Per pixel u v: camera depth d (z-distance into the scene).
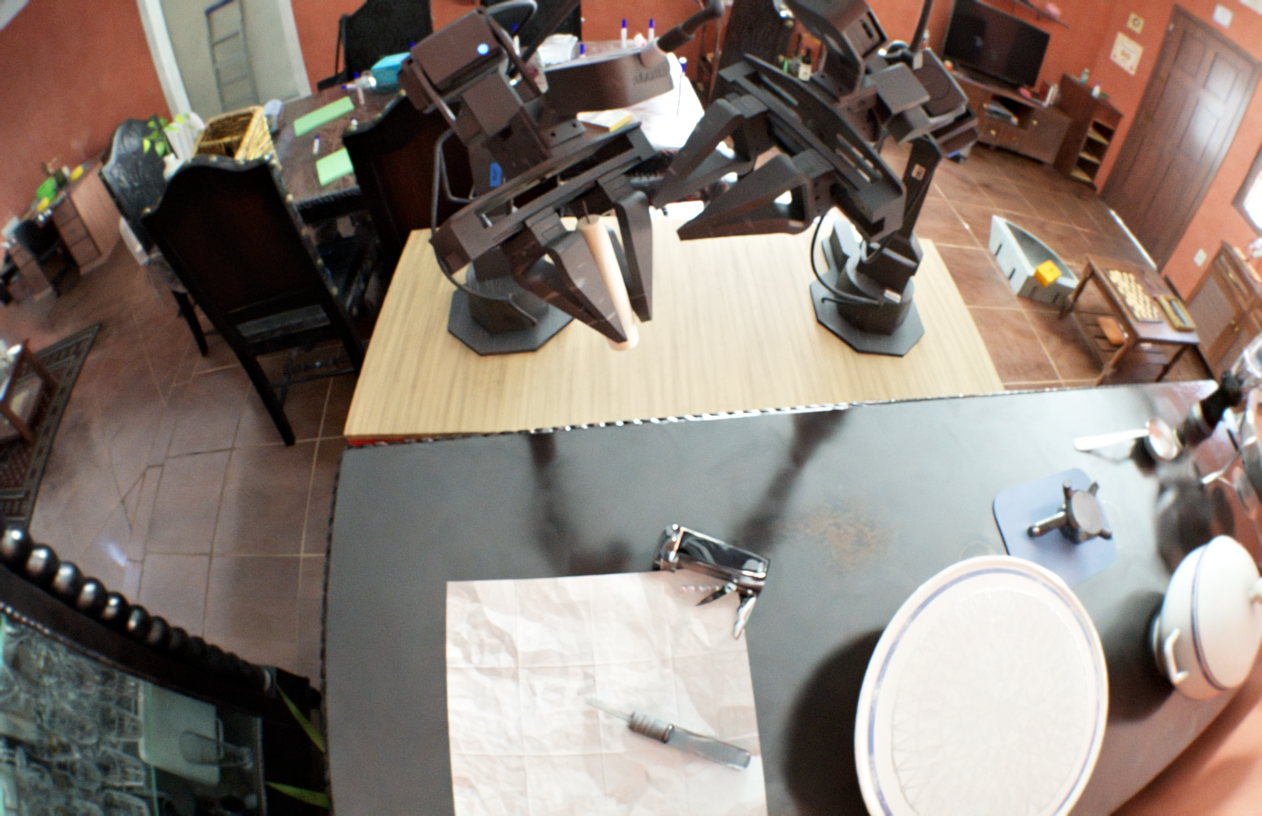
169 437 1.712
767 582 0.544
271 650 1.337
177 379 1.871
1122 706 0.432
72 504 1.498
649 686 0.489
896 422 0.647
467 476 0.597
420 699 0.470
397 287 0.930
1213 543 0.403
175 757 0.768
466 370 0.832
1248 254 1.629
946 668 0.384
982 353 0.886
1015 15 2.352
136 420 1.752
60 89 1.456
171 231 0.920
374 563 0.540
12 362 1.409
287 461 1.680
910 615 0.412
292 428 1.750
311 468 1.670
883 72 0.255
